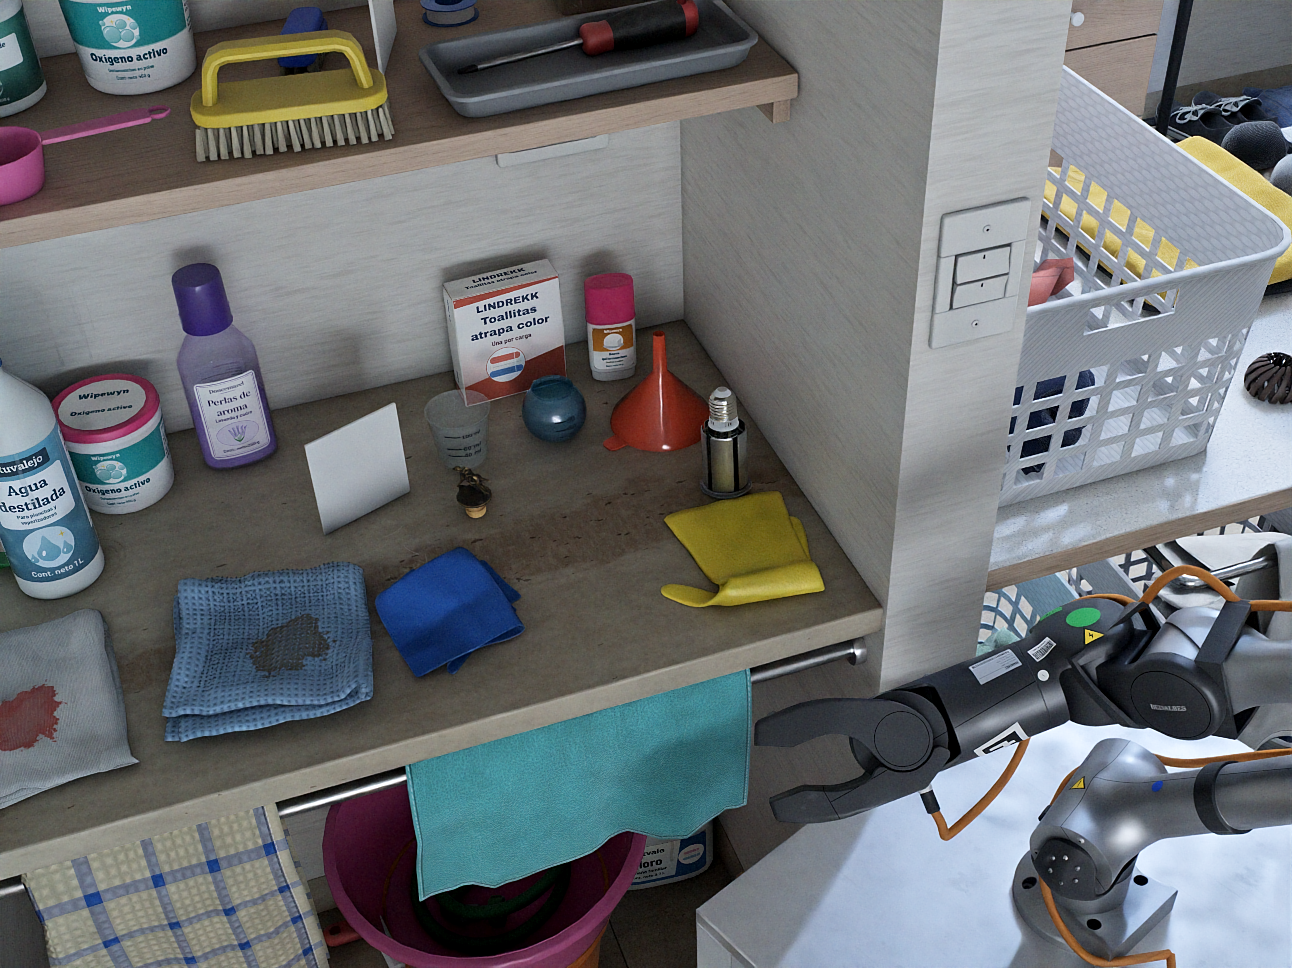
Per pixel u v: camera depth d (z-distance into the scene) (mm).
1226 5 3835
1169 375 1495
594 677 1303
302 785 1244
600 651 1327
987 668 1043
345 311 1586
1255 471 1579
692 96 1230
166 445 1502
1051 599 2278
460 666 1317
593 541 1441
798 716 1037
